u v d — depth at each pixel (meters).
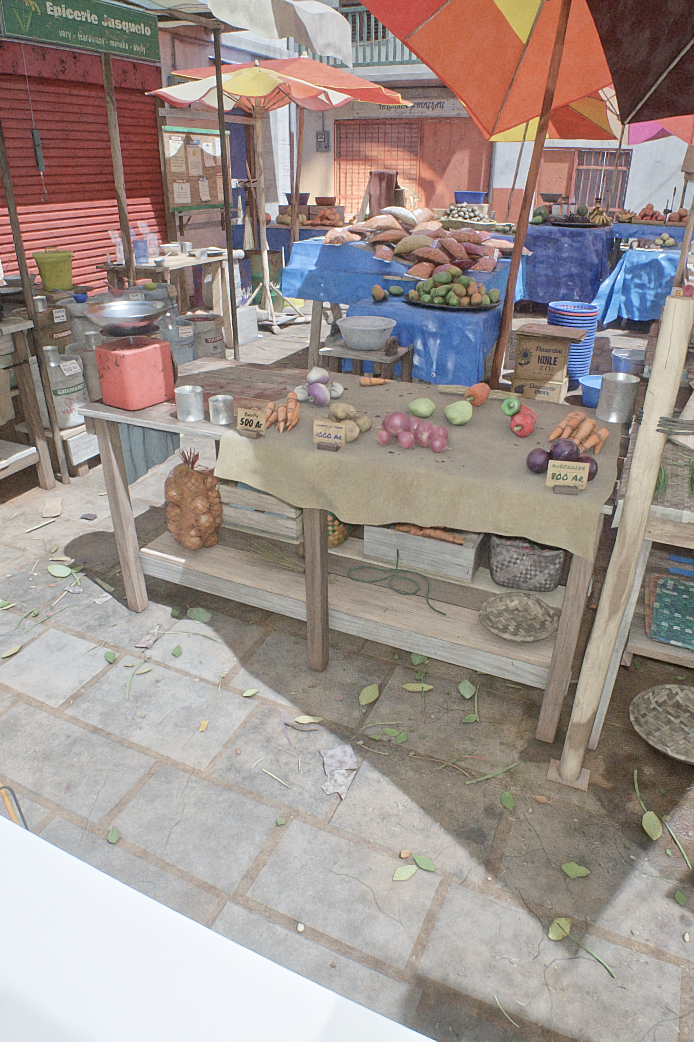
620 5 2.416
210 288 5.369
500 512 1.432
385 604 1.898
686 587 1.704
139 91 6.414
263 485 1.679
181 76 6.174
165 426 1.785
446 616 1.849
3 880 0.642
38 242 5.761
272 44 8.080
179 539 2.173
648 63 2.695
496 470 1.513
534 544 2.103
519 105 3.643
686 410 1.160
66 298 3.635
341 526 2.122
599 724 1.656
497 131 3.852
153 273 4.457
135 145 6.539
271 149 8.583
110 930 0.602
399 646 1.863
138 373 1.831
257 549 2.165
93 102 5.940
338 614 1.906
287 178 9.089
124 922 0.609
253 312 5.618
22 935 0.593
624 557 1.291
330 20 2.965
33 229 5.682
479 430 1.742
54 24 2.467
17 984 0.554
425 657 2.022
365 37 9.958
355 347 3.235
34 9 2.372
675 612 1.610
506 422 1.798
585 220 6.487
